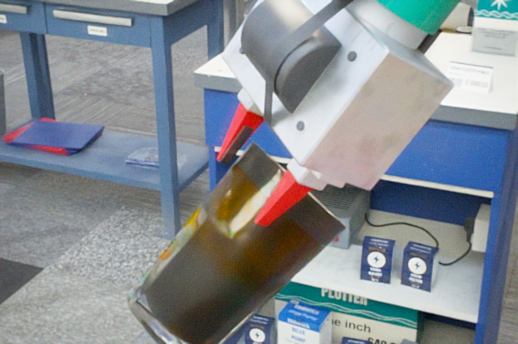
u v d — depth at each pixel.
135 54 5.160
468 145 1.723
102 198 3.413
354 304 2.280
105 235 3.139
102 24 2.831
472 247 2.022
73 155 3.313
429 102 0.482
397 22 0.472
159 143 2.935
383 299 1.996
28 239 3.120
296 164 0.504
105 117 4.219
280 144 1.900
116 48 5.275
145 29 2.771
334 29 0.478
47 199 3.411
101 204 3.365
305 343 2.207
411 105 0.477
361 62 0.455
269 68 0.479
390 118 0.477
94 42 5.394
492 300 1.996
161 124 2.899
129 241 3.096
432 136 1.746
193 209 3.317
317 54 0.466
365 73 0.451
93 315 2.678
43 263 2.966
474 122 1.676
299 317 2.197
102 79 4.743
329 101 0.466
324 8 0.471
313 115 0.473
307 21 0.472
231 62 0.544
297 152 0.476
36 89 3.606
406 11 0.466
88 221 3.239
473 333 2.395
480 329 1.910
